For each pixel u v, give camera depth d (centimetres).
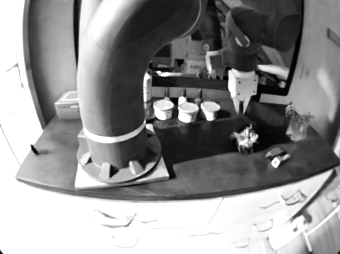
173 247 60.1
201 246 63.4
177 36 24.5
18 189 87.8
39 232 72.0
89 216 39.3
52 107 68.9
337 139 78.7
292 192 42.8
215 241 60.9
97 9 18.3
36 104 52.2
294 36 24.4
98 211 36.6
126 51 19.5
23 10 29.1
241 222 49.6
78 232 48.8
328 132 96.7
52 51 54.3
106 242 54.5
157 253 66.4
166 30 20.5
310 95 75.7
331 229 68.9
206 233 51.6
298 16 20.5
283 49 28.0
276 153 40.6
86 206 35.8
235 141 45.4
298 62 64.4
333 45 56.0
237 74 44.6
